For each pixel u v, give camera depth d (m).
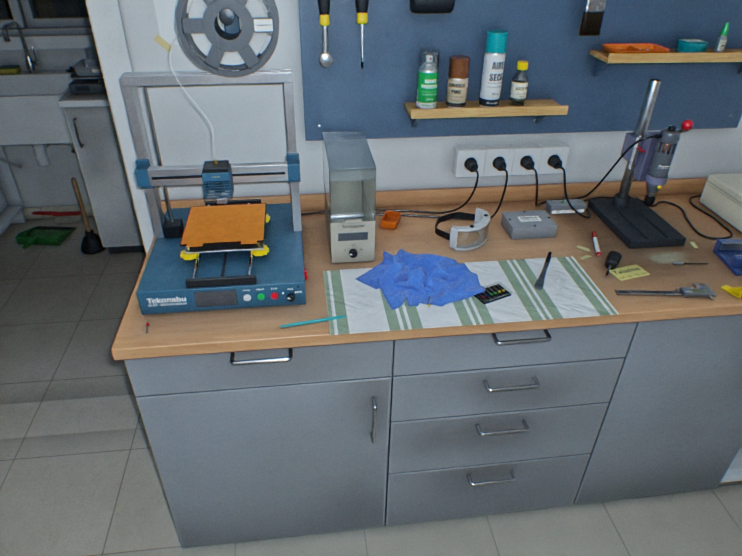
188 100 1.481
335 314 1.265
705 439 1.671
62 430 2.100
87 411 2.180
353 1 1.372
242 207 1.423
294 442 1.447
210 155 1.571
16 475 1.932
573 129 1.633
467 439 1.528
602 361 1.426
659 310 1.296
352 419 1.427
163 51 1.407
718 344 1.446
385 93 1.507
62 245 3.213
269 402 1.357
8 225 3.232
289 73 1.222
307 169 1.630
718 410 1.601
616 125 1.643
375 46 1.437
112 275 2.965
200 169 1.284
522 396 1.460
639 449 1.655
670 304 1.316
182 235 1.305
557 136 1.672
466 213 1.597
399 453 1.524
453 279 1.372
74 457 1.999
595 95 1.584
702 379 1.515
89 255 3.127
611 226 1.606
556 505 1.764
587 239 1.565
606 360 1.425
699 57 1.451
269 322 1.241
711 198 1.708
